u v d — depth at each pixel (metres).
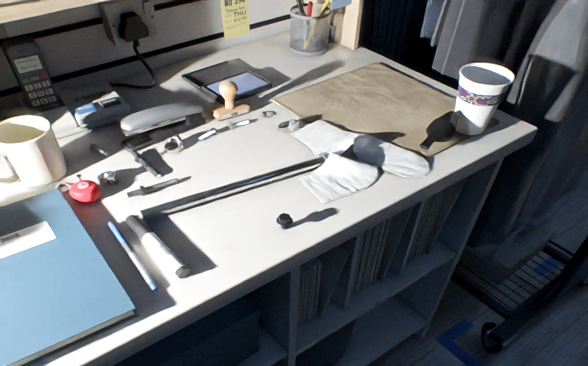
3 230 0.681
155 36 1.026
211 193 0.738
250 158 0.833
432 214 1.090
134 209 0.740
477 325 1.578
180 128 0.885
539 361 1.486
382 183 0.787
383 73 1.047
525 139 0.900
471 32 0.987
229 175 0.800
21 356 0.540
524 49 1.105
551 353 1.506
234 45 1.154
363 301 1.109
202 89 0.986
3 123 0.751
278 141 0.870
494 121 0.913
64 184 0.778
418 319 1.464
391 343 1.404
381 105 0.953
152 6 0.943
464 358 1.492
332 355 1.276
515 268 1.505
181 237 0.698
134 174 0.801
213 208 0.743
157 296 0.623
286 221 0.691
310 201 0.755
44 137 0.728
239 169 0.812
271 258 0.670
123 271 0.653
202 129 0.896
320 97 0.974
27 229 0.682
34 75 0.823
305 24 1.137
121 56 1.011
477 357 1.495
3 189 0.773
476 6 0.952
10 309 0.585
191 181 0.789
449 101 0.964
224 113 0.907
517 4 0.987
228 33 0.887
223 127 0.901
